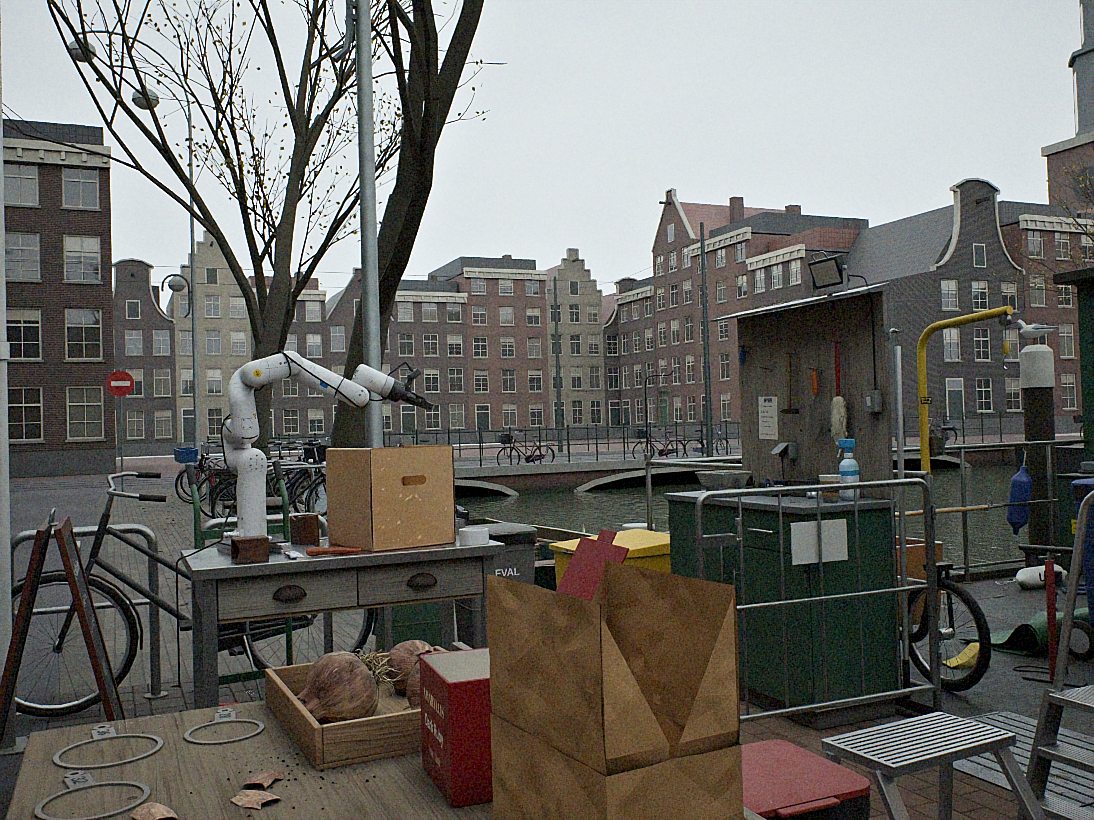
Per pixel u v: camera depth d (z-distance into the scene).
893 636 4.069
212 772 1.147
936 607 4.010
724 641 0.792
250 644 4.746
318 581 3.086
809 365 4.546
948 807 2.456
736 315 4.832
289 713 1.276
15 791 1.105
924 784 3.315
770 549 4.111
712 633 0.826
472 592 3.292
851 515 4.001
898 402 4.048
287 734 1.283
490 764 1.029
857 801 1.961
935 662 3.976
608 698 0.737
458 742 1.018
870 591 3.877
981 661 4.220
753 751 2.145
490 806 1.017
